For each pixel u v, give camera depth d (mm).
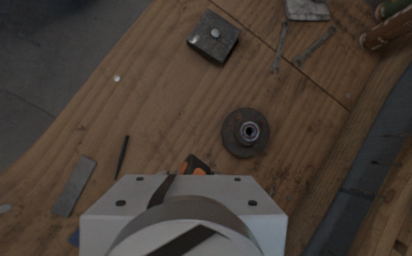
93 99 539
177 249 62
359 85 690
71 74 1354
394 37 624
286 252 545
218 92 600
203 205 96
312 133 647
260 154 612
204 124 588
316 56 665
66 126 523
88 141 531
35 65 1321
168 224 78
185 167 250
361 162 548
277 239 126
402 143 480
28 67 1314
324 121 657
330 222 518
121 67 556
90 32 1390
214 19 567
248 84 618
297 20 661
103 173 533
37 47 1330
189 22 597
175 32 588
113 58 554
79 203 518
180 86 582
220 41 566
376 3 717
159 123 566
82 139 529
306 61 658
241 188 168
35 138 1295
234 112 574
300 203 621
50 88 1326
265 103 624
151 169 555
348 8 700
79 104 532
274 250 126
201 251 63
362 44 693
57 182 512
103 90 545
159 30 580
